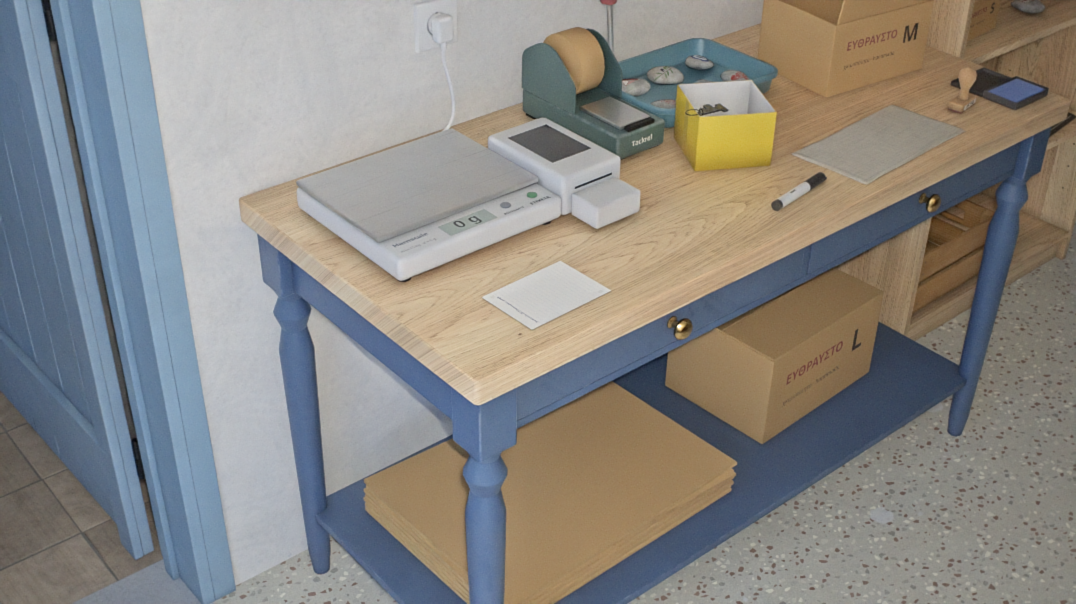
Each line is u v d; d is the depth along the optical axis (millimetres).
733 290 1983
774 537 2543
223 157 1989
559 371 1790
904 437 2806
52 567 2453
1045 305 3251
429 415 2563
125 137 1852
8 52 1938
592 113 2166
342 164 2121
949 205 2324
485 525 1817
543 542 2203
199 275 2057
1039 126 2334
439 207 1888
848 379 2681
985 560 2491
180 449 2172
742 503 2389
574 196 1947
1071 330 3158
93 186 1962
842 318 2543
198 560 2312
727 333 2492
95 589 2407
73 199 2043
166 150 1919
